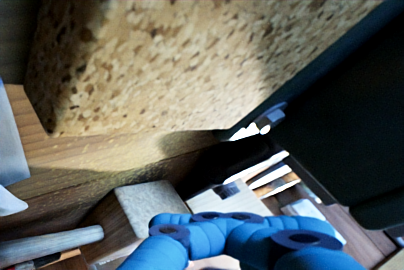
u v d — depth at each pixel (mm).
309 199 674
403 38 74
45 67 54
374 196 96
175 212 188
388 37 78
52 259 385
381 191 93
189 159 196
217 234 85
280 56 60
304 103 113
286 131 125
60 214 214
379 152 90
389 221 92
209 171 198
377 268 542
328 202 125
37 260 372
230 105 77
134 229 175
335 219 639
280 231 71
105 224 214
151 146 146
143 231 172
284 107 117
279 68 65
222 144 192
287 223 76
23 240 198
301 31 52
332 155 108
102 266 383
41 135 99
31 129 94
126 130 70
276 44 54
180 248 84
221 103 74
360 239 605
